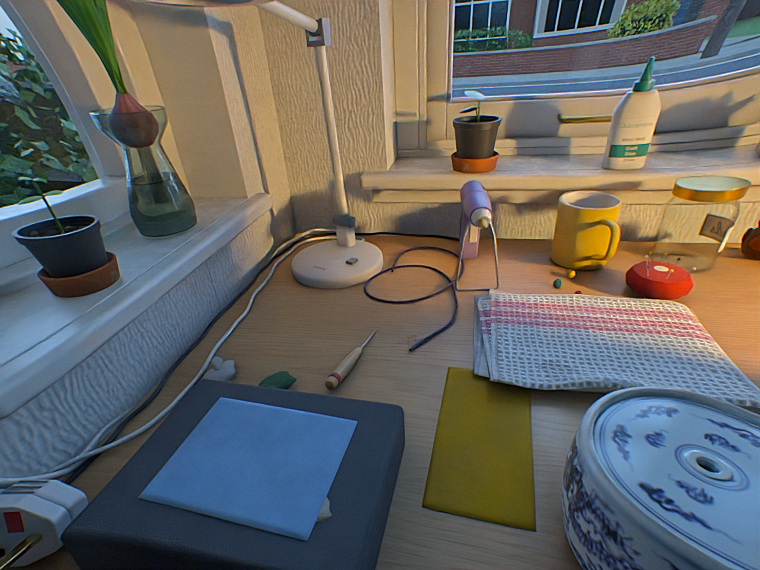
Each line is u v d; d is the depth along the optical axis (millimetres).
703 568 214
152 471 322
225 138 654
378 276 668
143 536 281
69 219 459
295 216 878
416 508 337
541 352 473
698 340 476
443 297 602
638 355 459
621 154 684
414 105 816
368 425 346
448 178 737
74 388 413
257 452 328
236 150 661
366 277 654
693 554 216
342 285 642
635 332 493
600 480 248
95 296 440
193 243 544
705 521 231
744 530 229
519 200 754
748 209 705
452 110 825
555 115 793
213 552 268
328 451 325
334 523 279
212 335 557
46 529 315
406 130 842
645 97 646
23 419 375
